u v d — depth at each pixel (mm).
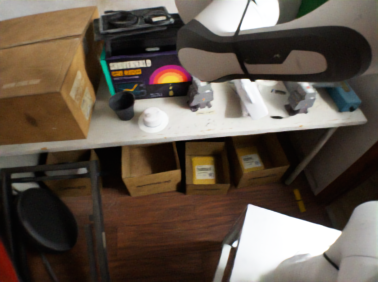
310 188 1449
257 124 817
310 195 1420
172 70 787
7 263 749
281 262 627
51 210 1139
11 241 934
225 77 305
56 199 1240
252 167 1504
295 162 1567
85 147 766
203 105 834
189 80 833
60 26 795
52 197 1220
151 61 745
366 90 933
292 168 1538
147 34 723
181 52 308
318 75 209
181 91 873
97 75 916
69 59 664
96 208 982
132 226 1297
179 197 1410
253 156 1554
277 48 212
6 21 861
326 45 178
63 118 669
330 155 1242
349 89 844
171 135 782
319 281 411
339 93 845
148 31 725
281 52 213
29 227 928
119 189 1432
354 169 1039
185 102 876
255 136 1608
